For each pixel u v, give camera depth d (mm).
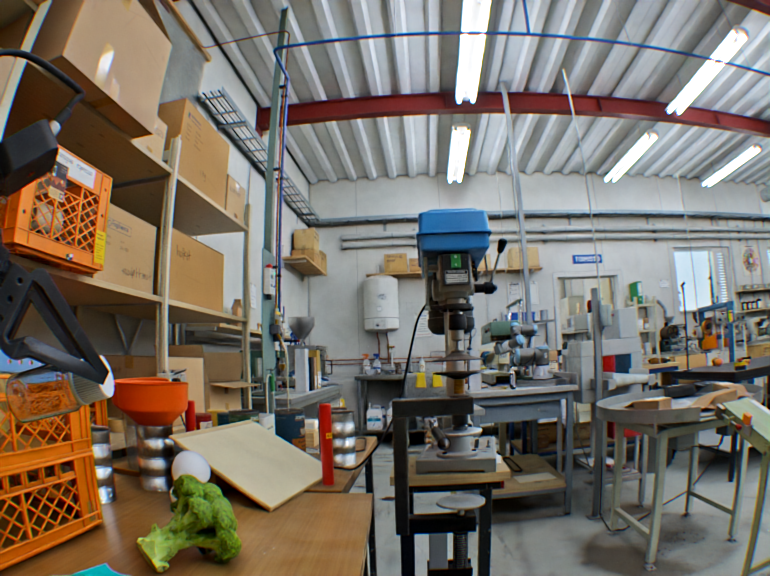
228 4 2943
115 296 1546
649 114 4262
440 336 6353
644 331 5834
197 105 3139
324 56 3796
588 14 3074
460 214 1029
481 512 1229
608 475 2623
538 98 4371
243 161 4155
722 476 2617
